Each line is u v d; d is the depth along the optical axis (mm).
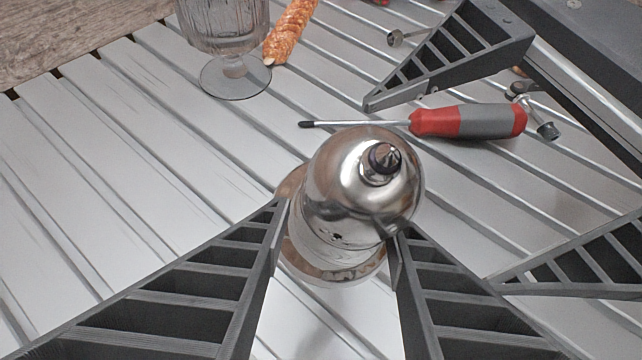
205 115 312
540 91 356
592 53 136
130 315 69
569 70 142
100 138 291
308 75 356
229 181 272
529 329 68
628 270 100
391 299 224
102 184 278
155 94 325
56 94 318
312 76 353
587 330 219
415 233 101
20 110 306
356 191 66
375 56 377
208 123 307
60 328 59
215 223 251
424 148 311
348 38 400
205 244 86
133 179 268
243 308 66
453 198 273
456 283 84
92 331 59
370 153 61
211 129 303
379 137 70
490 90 353
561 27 144
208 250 85
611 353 212
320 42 387
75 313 210
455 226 258
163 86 332
